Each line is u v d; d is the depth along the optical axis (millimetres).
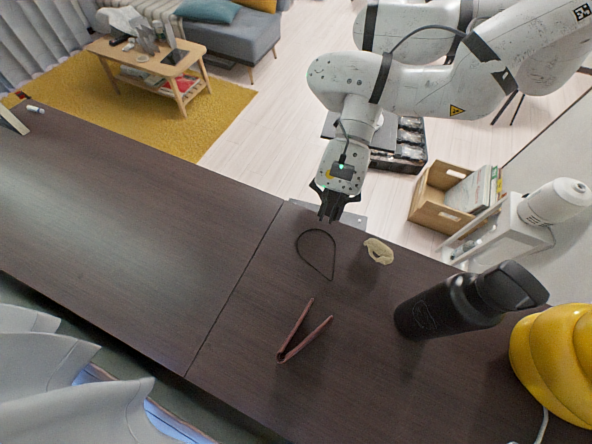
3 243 563
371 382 449
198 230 590
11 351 308
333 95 516
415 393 443
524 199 976
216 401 707
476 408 434
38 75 2341
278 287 529
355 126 499
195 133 1987
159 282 528
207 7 2029
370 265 558
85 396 259
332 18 3041
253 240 581
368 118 497
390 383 449
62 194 631
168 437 381
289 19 3002
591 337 340
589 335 343
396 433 415
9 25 2026
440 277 548
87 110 2087
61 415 236
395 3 466
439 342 484
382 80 448
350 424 419
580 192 828
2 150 698
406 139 1829
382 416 426
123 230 586
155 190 644
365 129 500
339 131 519
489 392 446
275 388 441
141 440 346
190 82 2069
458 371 461
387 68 445
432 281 543
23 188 637
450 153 1973
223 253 563
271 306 510
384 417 425
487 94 386
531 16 333
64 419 245
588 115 1043
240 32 2030
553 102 2327
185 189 647
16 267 536
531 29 330
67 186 643
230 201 633
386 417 425
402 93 457
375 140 746
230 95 2241
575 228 896
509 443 407
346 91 470
